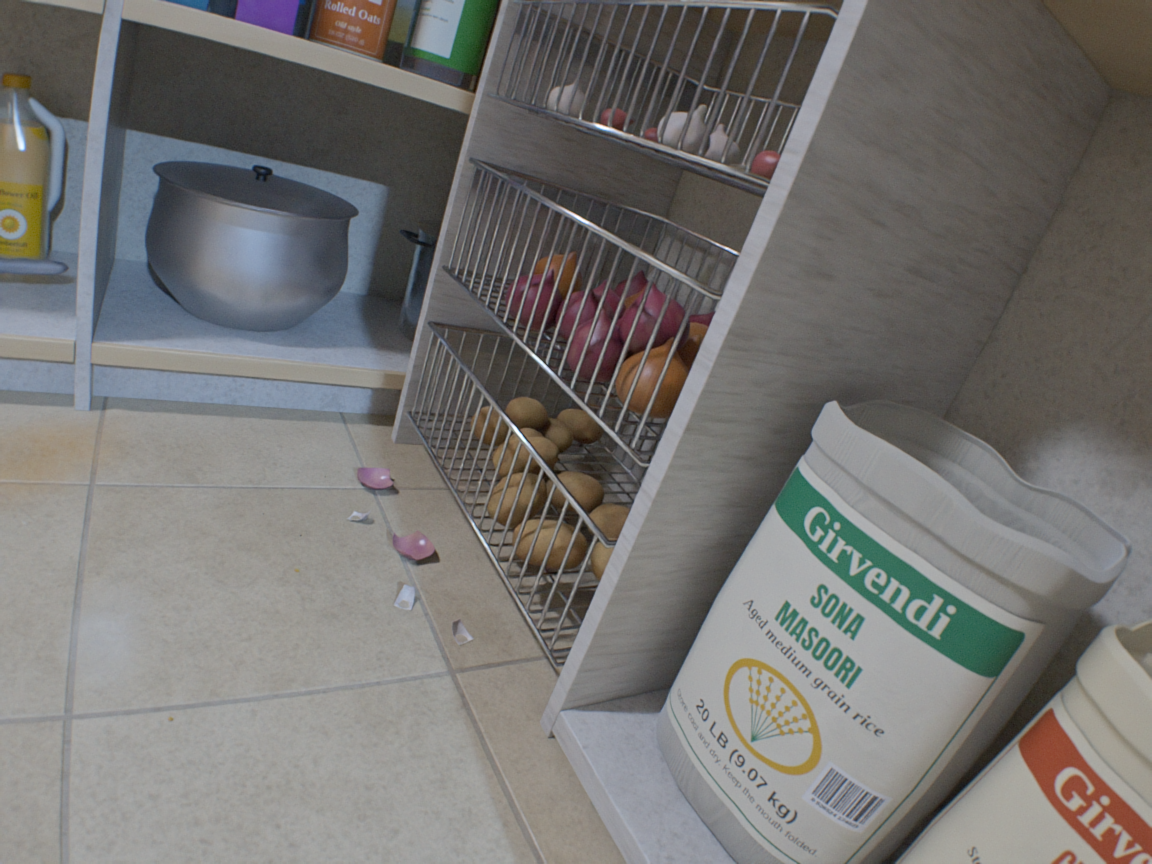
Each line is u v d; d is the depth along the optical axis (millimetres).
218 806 465
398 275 1336
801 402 545
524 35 804
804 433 570
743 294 452
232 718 535
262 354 932
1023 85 477
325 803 499
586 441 1077
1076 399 572
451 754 580
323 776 519
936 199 496
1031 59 466
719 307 469
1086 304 566
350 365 997
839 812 455
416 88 829
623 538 548
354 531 813
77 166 975
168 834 432
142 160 1019
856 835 456
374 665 640
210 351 887
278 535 759
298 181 1095
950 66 432
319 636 649
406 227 1294
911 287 537
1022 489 520
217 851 436
